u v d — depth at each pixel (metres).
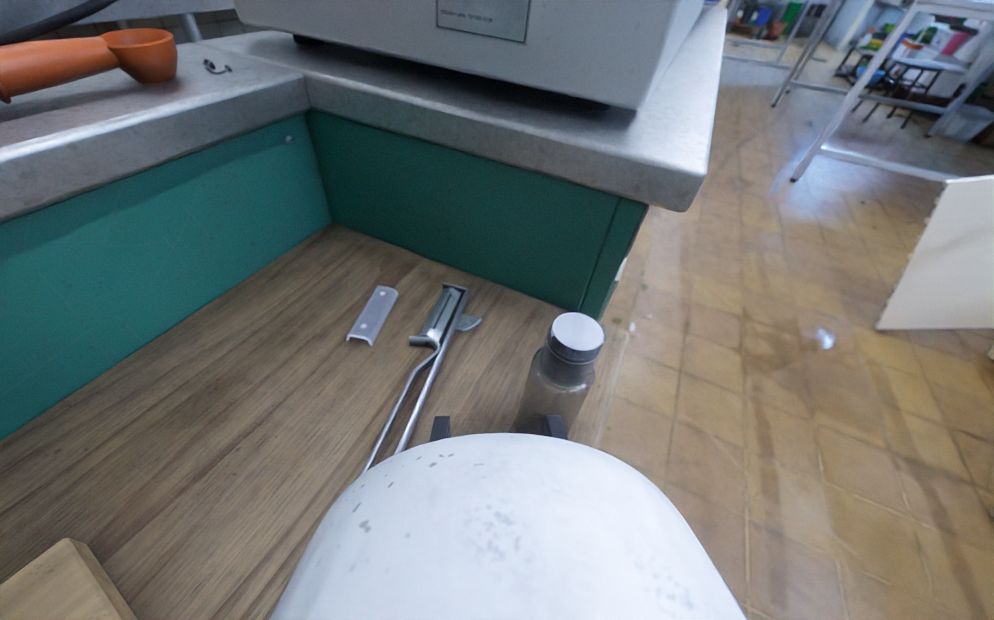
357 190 0.357
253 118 0.271
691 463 1.021
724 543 0.888
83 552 0.176
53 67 0.206
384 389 0.261
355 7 0.279
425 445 0.073
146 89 0.239
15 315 0.207
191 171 0.260
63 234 0.213
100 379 0.249
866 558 0.890
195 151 0.246
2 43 0.226
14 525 0.190
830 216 2.092
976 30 3.589
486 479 0.059
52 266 0.213
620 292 1.498
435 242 0.356
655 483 0.975
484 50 0.259
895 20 6.858
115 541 0.188
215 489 0.208
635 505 0.059
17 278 0.202
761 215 2.038
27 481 0.204
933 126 3.220
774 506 0.958
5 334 0.206
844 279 1.680
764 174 2.430
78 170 0.198
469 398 0.261
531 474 0.060
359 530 0.056
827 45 6.594
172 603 0.173
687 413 1.130
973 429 1.170
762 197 2.193
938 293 1.307
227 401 0.245
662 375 1.223
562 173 0.255
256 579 0.182
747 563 0.863
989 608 0.838
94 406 0.236
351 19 0.286
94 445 0.220
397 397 0.257
